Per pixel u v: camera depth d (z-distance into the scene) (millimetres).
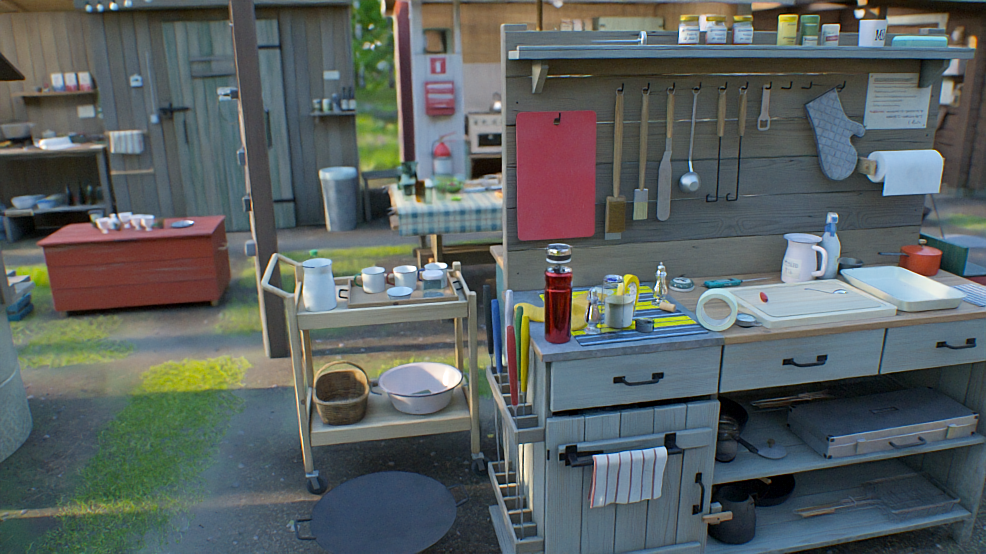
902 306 1971
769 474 2033
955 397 2287
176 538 2383
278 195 6679
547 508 1879
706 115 2152
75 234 4504
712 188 2227
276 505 2567
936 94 2282
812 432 2140
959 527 2264
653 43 2057
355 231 6654
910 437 2126
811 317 1893
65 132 6790
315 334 4178
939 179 2243
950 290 2044
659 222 2227
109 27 6057
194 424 3120
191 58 6165
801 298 2037
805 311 1934
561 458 1817
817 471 2506
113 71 6167
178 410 3256
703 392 1864
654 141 2145
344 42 6468
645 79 2084
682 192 2212
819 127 2193
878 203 2360
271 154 6558
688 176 2162
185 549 2328
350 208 6620
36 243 6428
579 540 1930
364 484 2354
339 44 6465
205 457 2883
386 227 6792
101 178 6435
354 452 2918
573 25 8647
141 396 3388
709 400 1892
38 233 6819
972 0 6877
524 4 8590
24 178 6836
